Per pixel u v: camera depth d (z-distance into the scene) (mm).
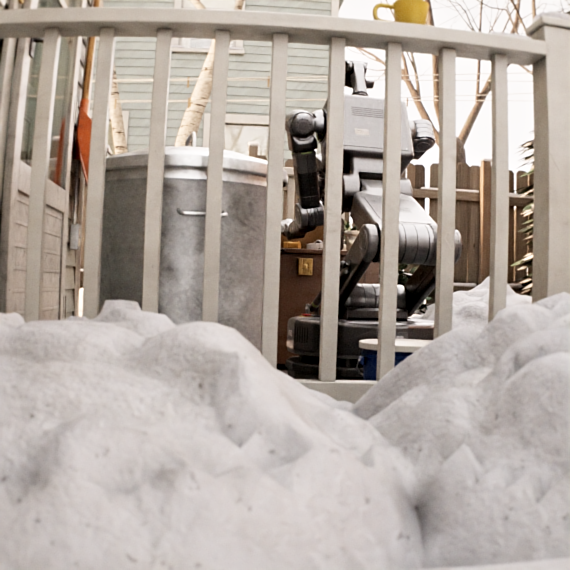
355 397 1628
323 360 1622
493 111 1679
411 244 2172
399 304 2530
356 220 2395
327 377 1623
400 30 1601
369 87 2861
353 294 2499
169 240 1677
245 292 1755
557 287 1652
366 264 2219
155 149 1582
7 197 2131
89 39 3377
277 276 1611
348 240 3475
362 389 1629
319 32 1599
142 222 1685
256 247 1772
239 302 1744
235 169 1694
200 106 5971
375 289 2531
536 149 1717
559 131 1653
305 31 1595
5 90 2075
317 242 3372
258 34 1624
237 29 1592
